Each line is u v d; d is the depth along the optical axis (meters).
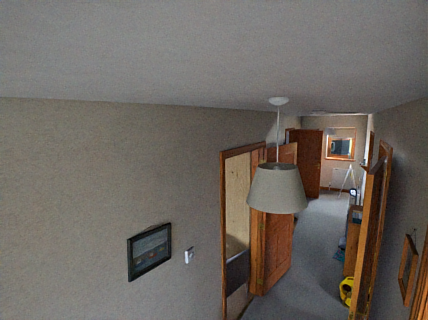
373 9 0.188
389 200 1.685
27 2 0.162
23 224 0.717
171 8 0.185
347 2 0.177
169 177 1.297
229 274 2.447
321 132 5.957
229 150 1.833
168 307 1.372
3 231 0.673
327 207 5.669
